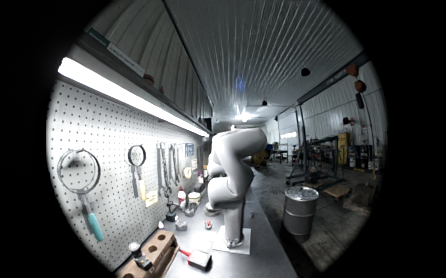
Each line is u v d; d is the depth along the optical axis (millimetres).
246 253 314
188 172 1032
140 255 168
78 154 162
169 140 768
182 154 994
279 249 299
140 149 463
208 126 1651
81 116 174
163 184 631
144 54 462
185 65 1182
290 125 9007
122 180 327
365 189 711
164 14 546
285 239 905
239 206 400
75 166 148
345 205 980
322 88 1878
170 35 731
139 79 228
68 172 122
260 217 590
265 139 303
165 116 450
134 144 424
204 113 2358
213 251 346
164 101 379
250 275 202
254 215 625
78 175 152
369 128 1895
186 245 375
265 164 6191
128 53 360
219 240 414
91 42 73
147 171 498
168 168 722
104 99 256
